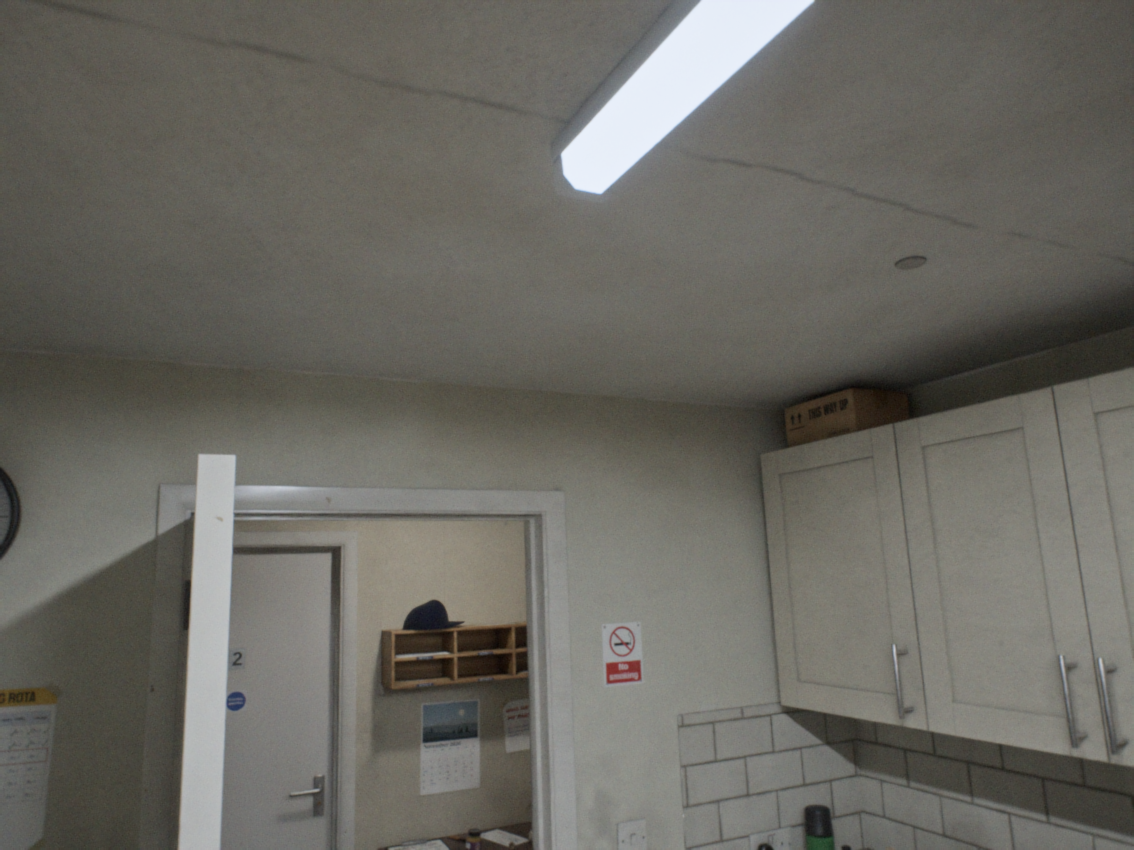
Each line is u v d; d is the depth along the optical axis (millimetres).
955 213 1198
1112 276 1486
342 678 3278
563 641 2079
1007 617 1703
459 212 1139
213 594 995
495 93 865
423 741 3375
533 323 1639
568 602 2105
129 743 1642
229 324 1580
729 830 2201
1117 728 1491
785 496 2330
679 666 2231
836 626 2130
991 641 1733
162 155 964
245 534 3211
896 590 1953
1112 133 990
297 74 821
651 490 2297
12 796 1543
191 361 1822
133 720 1652
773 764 2302
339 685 3275
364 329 1639
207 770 958
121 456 1731
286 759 3204
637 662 2175
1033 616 1653
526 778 3539
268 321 1570
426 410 2048
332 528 3376
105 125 898
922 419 1911
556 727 2033
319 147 958
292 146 954
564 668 2067
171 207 1094
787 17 663
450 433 2065
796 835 2291
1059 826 1893
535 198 1105
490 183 1059
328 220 1149
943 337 1842
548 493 2138
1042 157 1042
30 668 1593
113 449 1726
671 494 2324
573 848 1990
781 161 1029
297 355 1804
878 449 2024
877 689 1999
